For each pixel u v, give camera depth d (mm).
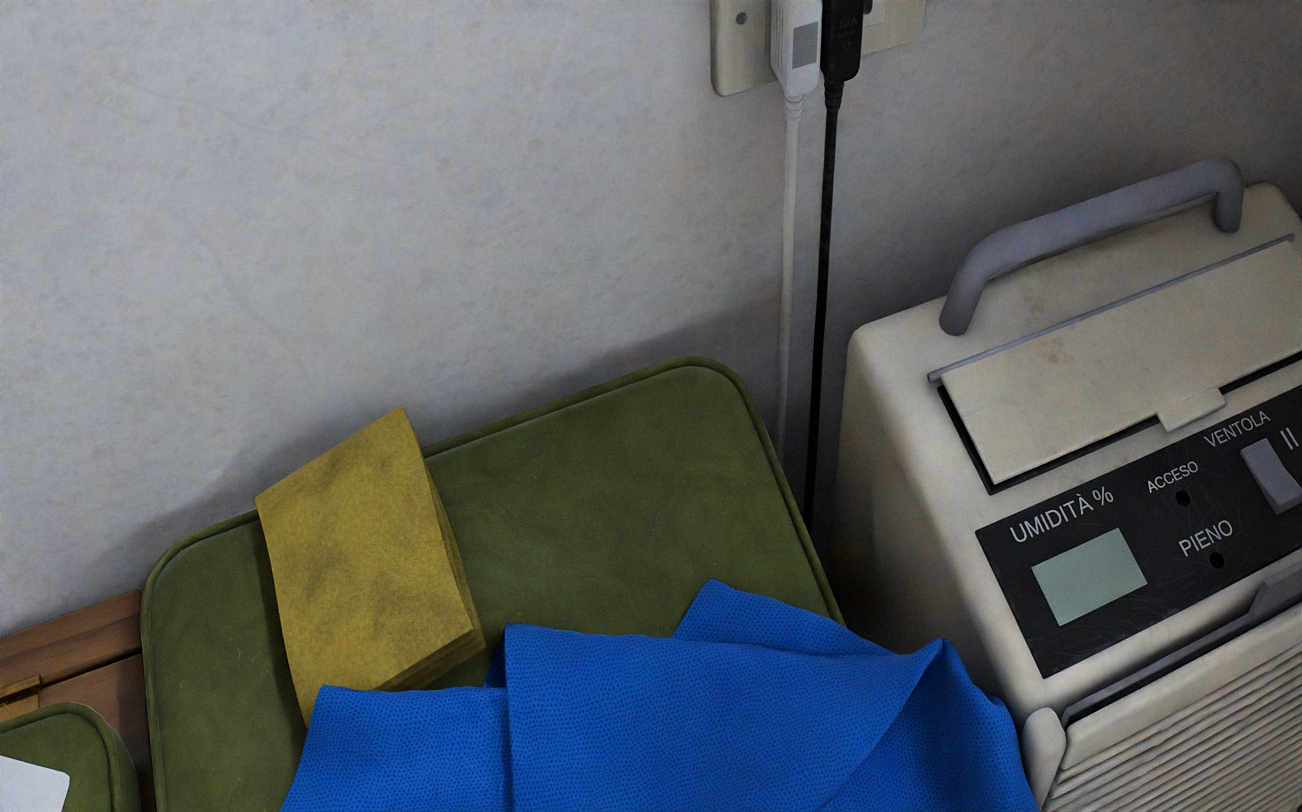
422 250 627
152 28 497
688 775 555
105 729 593
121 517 665
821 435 844
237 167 556
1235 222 671
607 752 572
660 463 661
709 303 725
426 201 608
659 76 611
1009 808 528
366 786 569
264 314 615
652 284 699
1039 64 694
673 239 683
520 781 565
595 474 659
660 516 644
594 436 671
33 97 493
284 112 547
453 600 589
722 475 655
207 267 584
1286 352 620
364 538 616
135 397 616
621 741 573
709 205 677
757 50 609
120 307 579
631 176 645
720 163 660
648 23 588
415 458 632
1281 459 591
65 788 570
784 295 708
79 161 521
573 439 671
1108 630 548
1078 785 561
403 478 628
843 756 538
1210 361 618
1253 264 653
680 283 707
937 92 681
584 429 674
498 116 592
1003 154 732
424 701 574
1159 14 701
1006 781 528
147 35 498
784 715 556
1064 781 558
